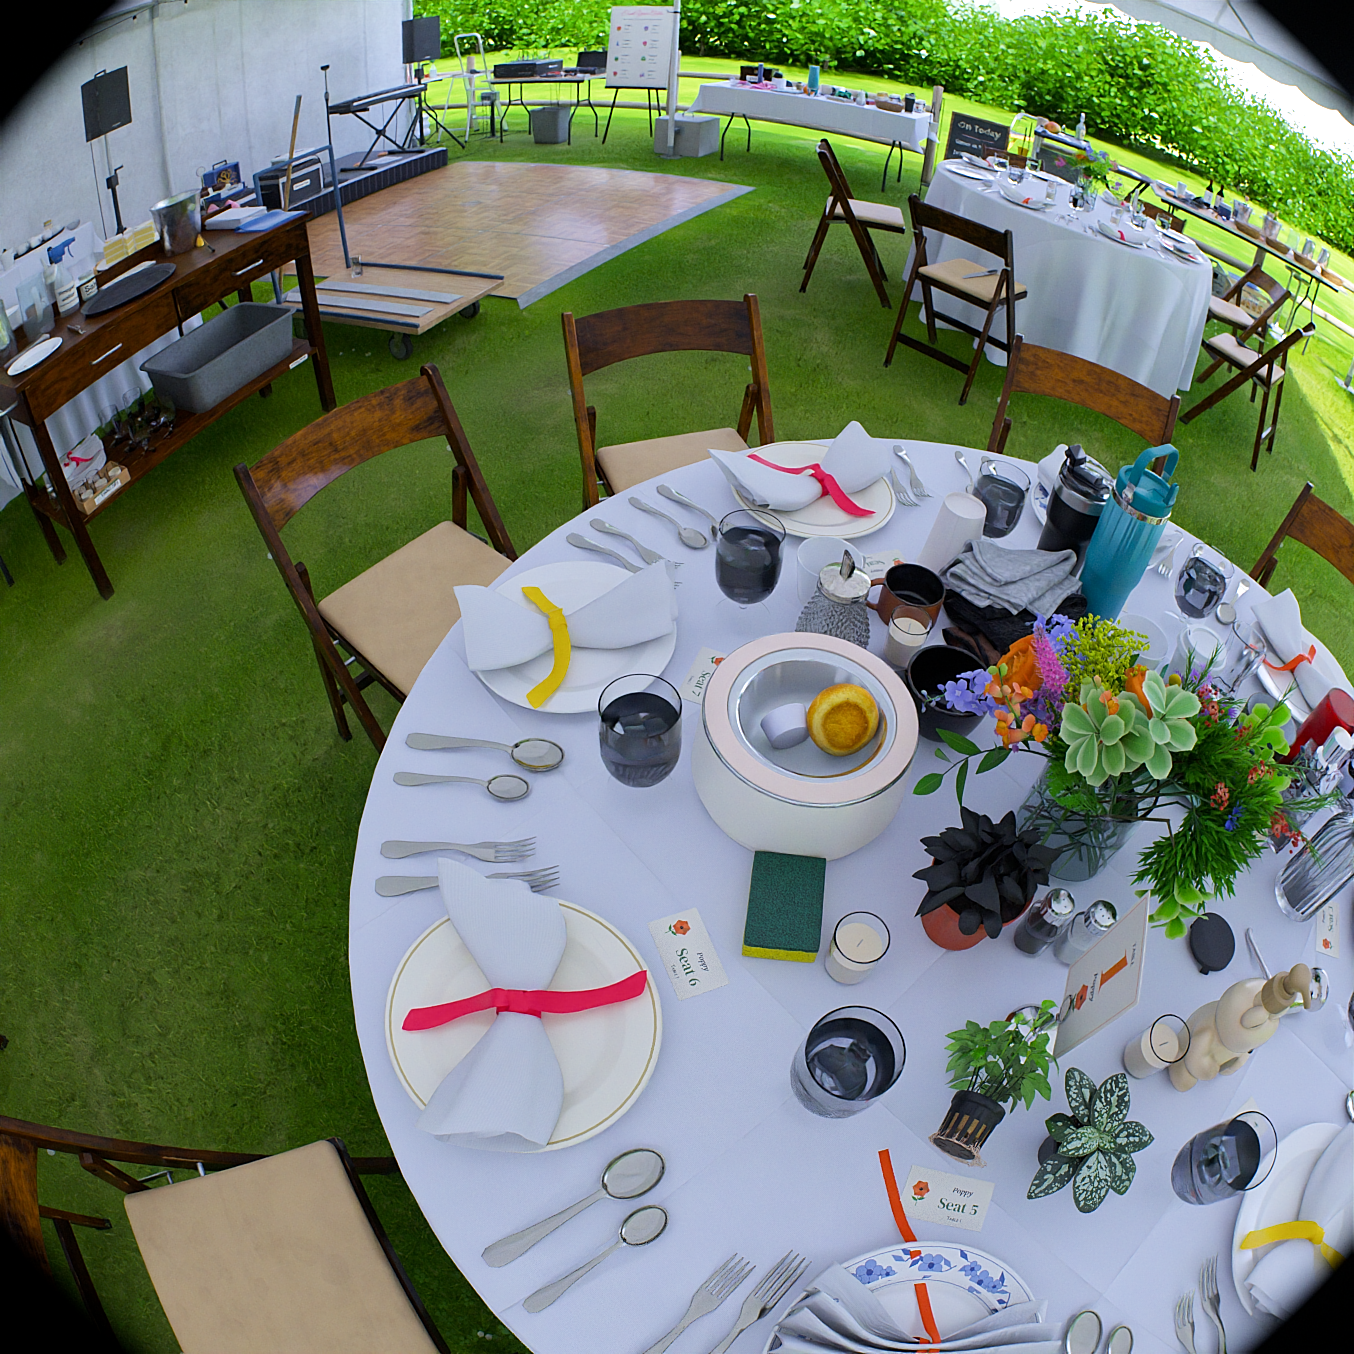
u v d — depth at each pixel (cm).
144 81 360.3
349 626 140.7
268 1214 72.5
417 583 148.5
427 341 322.1
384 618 142.1
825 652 84.5
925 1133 61.1
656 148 606.0
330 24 487.7
